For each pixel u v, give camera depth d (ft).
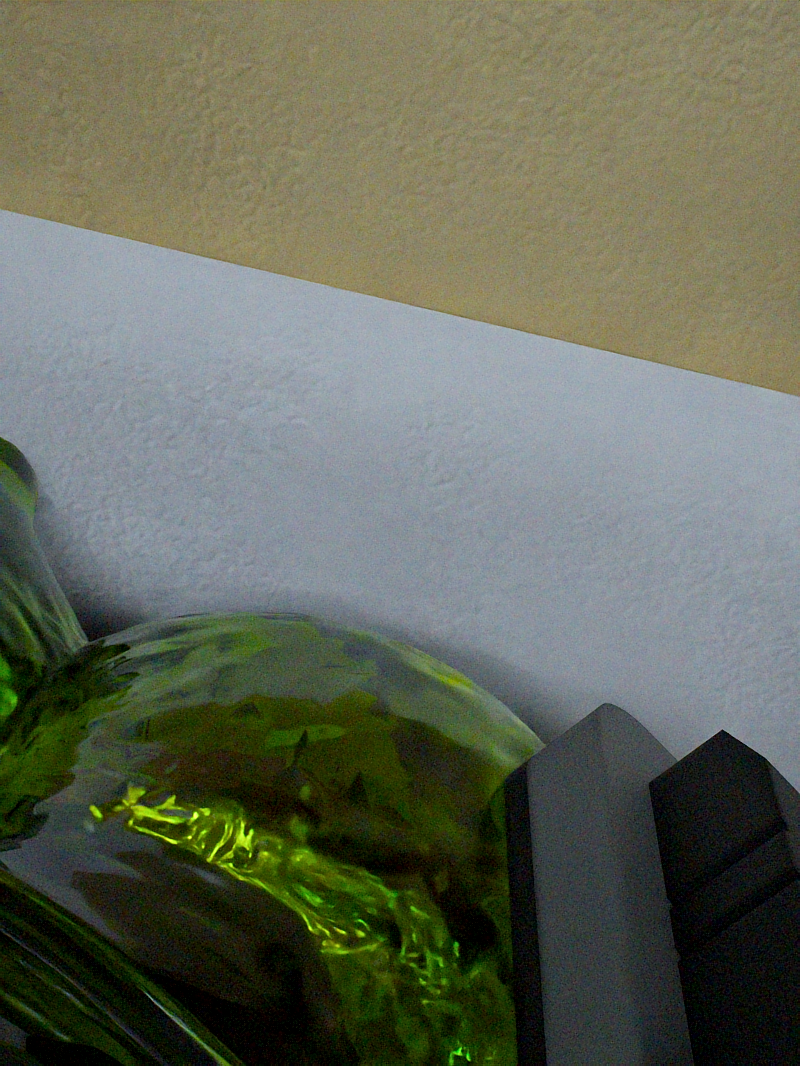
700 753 0.371
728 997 0.315
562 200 0.452
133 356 0.493
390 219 0.465
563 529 0.494
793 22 0.427
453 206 0.459
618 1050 0.301
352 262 0.474
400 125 0.451
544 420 0.477
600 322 0.468
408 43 0.441
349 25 0.442
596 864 0.342
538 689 0.527
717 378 0.459
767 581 0.490
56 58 0.460
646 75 0.435
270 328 0.479
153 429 0.504
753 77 0.431
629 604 0.503
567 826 0.357
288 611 0.530
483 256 0.465
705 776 0.364
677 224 0.449
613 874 0.336
